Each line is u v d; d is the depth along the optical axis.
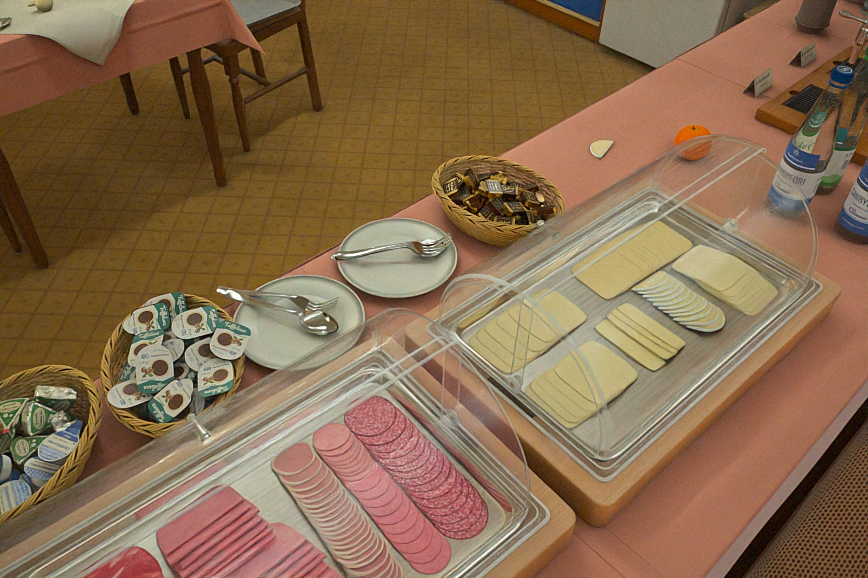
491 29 3.679
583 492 0.951
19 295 2.300
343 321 1.215
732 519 0.989
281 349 1.172
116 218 2.575
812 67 1.894
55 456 0.957
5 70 1.926
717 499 1.009
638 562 0.943
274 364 1.135
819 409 1.122
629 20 3.327
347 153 2.887
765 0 3.232
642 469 0.975
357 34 3.608
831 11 1.981
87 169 2.775
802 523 1.316
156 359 1.035
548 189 1.400
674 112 1.722
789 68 1.887
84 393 1.112
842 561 1.253
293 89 3.223
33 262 2.408
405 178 2.779
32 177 2.732
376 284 1.276
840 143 1.420
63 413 0.993
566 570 0.933
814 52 1.921
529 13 3.819
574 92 3.259
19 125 2.975
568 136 1.640
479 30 3.668
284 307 1.237
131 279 2.362
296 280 1.269
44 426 1.009
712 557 0.950
